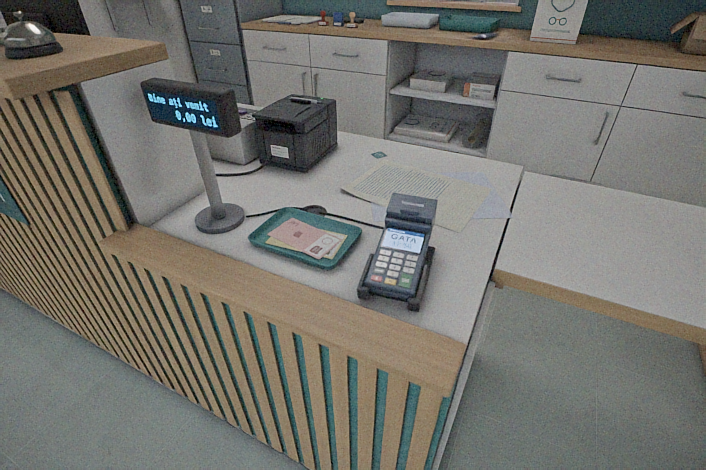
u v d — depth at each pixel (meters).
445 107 2.338
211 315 0.775
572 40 1.609
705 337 0.559
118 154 0.675
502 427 1.197
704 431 1.171
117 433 1.184
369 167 0.981
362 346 0.513
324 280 0.643
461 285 0.632
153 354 1.085
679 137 1.532
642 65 1.461
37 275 1.197
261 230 0.745
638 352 1.416
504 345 1.450
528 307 1.605
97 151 0.659
